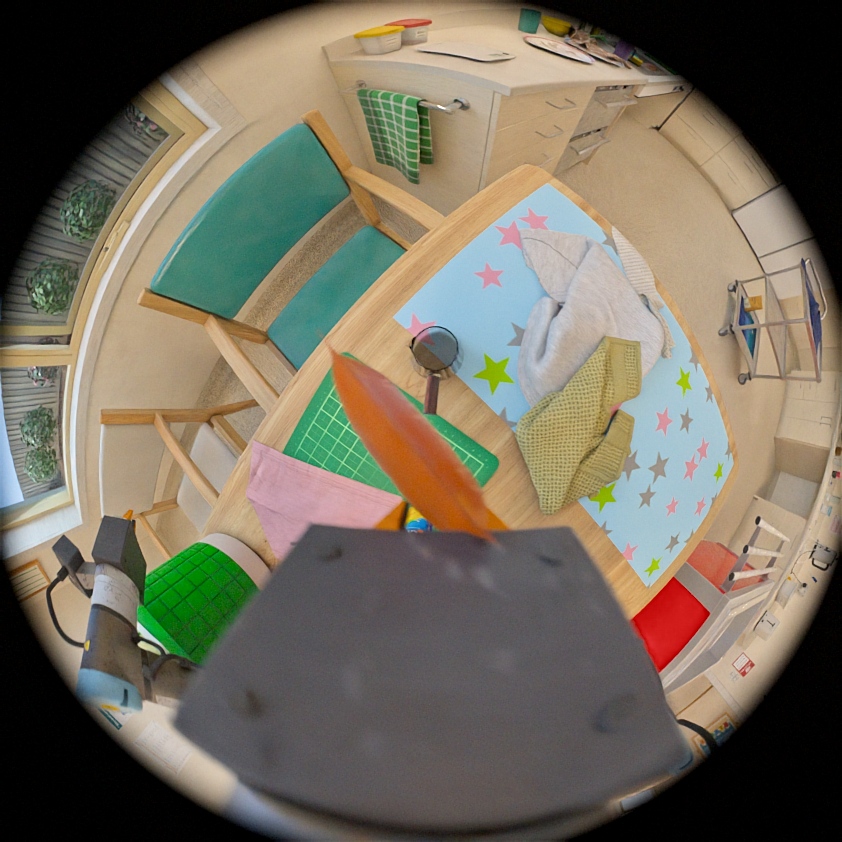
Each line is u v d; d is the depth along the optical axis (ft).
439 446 0.278
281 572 0.177
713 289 2.929
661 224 2.909
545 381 1.170
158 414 1.854
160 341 2.246
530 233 1.102
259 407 4.008
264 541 1.507
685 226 2.752
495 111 0.884
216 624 0.873
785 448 2.344
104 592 0.256
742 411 3.201
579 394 1.116
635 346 1.110
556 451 1.203
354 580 0.177
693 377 1.155
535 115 0.994
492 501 1.357
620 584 1.374
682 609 1.583
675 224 2.817
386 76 0.739
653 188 2.698
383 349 1.299
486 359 1.267
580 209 1.090
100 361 1.363
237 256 1.419
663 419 1.217
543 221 1.133
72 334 0.840
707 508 1.246
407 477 0.272
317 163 1.193
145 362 2.176
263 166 0.935
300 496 1.416
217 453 2.569
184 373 3.065
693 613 1.358
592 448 1.210
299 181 1.241
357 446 1.363
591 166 2.891
